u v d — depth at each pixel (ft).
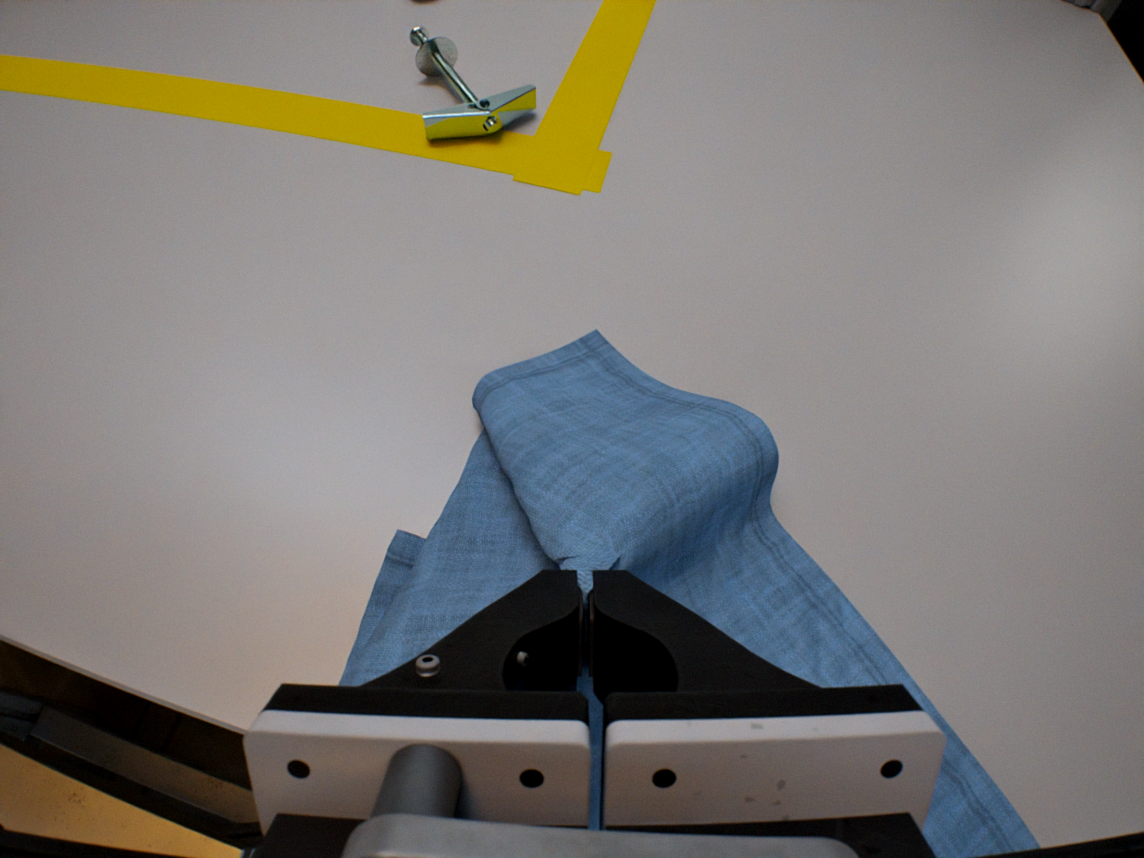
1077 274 1.008
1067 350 0.908
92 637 0.587
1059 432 0.823
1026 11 1.624
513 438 0.637
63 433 0.702
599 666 0.425
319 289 0.847
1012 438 0.810
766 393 0.815
